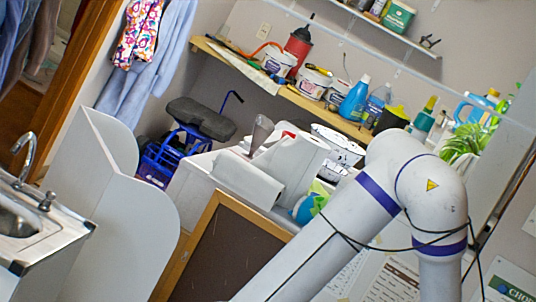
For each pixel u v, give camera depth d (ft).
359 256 10.493
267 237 13.524
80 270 11.562
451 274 7.372
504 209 13.409
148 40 19.686
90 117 13.091
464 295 10.114
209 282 13.777
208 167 14.188
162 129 24.748
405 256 10.373
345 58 24.009
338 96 23.446
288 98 22.664
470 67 23.281
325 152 14.087
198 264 13.800
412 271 10.362
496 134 10.172
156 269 11.841
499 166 10.185
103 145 12.592
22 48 14.929
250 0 24.509
